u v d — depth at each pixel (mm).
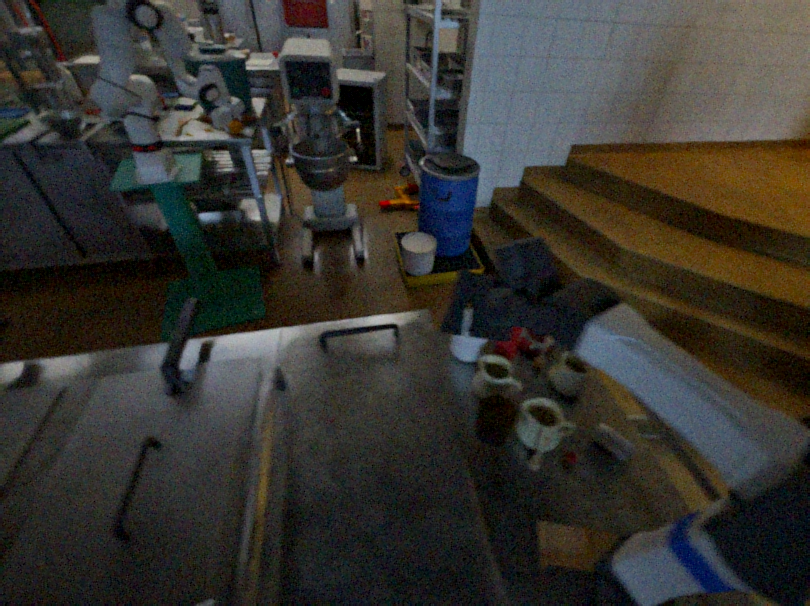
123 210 2077
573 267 2228
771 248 2193
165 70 3289
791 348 1822
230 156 2531
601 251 2286
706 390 319
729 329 1907
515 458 732
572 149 2750
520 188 2842
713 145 3054
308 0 3323
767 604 1289
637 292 2080
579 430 788
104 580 543
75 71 3174
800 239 2100
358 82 3319
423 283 2464
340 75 3425
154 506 619
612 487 702
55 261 2143
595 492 693
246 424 742
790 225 2154
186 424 731
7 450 672
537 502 672
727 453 303
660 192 2411
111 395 770
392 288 2444
